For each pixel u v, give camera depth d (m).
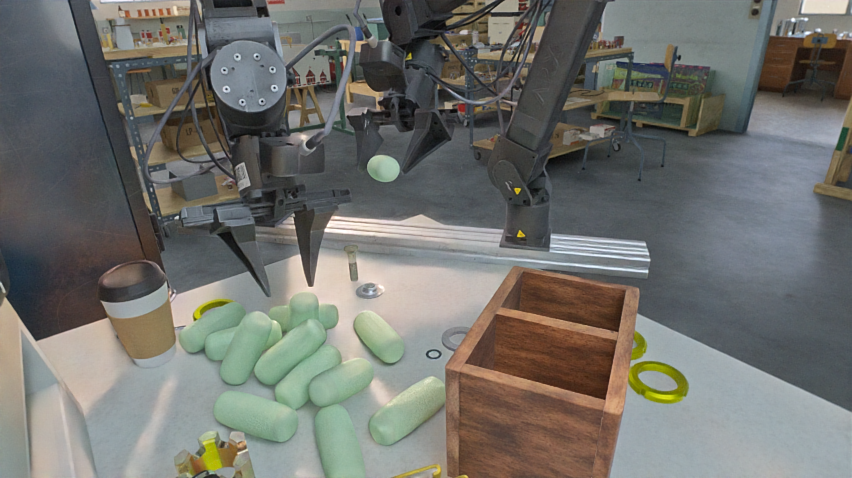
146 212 0.797
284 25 8.114
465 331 0.574
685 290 2.332
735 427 0.437
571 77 0.600
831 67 6.845
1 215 0.680
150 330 0.513
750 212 3.139
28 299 0.733
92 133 0.716
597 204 3.343
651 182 3.705
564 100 0.628
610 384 0.330
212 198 3.235
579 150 4.545
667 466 0.403
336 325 0.601
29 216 0.701
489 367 0.426
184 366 0.540
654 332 0.567
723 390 0.479
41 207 0.706
